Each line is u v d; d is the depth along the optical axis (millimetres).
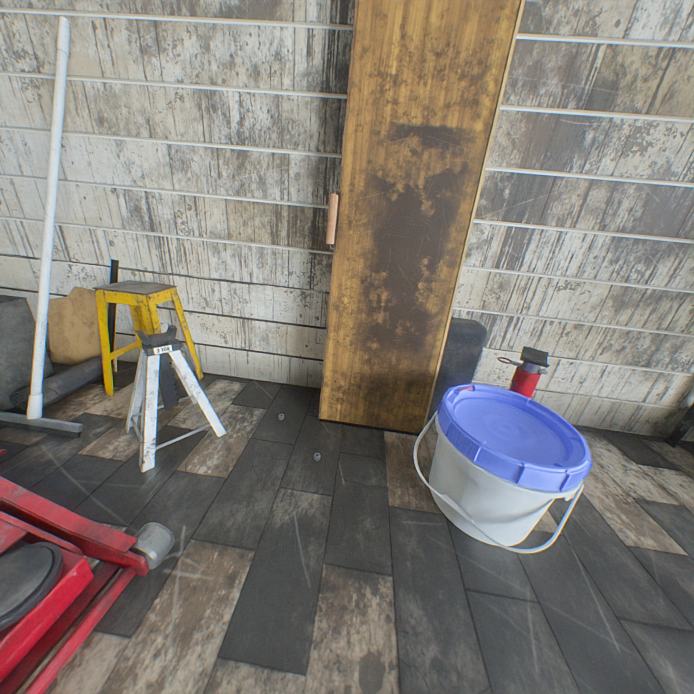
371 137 676
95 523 486
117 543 467
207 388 1056
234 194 867
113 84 787
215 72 750
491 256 855
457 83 627
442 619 476
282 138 793
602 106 689
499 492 538
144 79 774
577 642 465
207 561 523
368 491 700
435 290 771
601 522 680
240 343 1082
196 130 809
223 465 732
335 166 806
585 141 720
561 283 863
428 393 868
